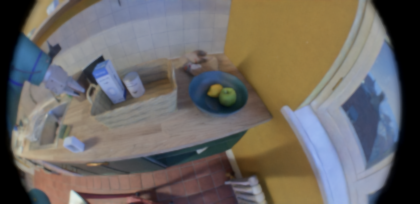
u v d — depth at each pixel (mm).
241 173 959
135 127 426
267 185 570
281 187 443
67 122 384
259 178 662
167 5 458
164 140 404
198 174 1092
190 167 1134
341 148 225
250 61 562
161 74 580
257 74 537
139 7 411
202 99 513
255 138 667
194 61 658
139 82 477
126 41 533
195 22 589
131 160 551
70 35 293
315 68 239
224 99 456
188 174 1086
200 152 1068
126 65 656
